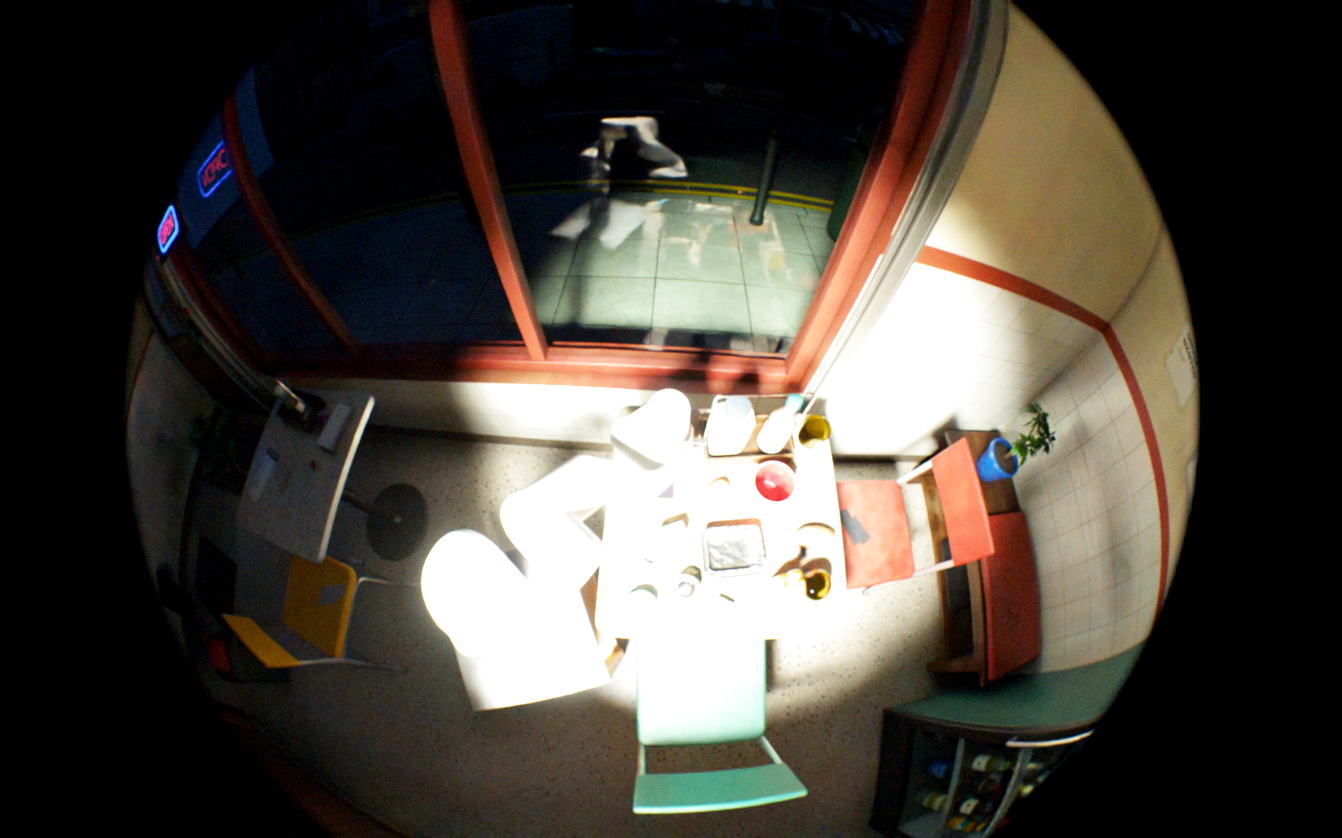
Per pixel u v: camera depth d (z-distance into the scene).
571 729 1.148
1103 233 0.451
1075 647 0.625
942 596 1.297
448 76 0.473
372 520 1.517
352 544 1.458
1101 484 0.739
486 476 1.699
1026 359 0.975
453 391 1.375
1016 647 0.849
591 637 0.845
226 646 0.633
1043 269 0.650
